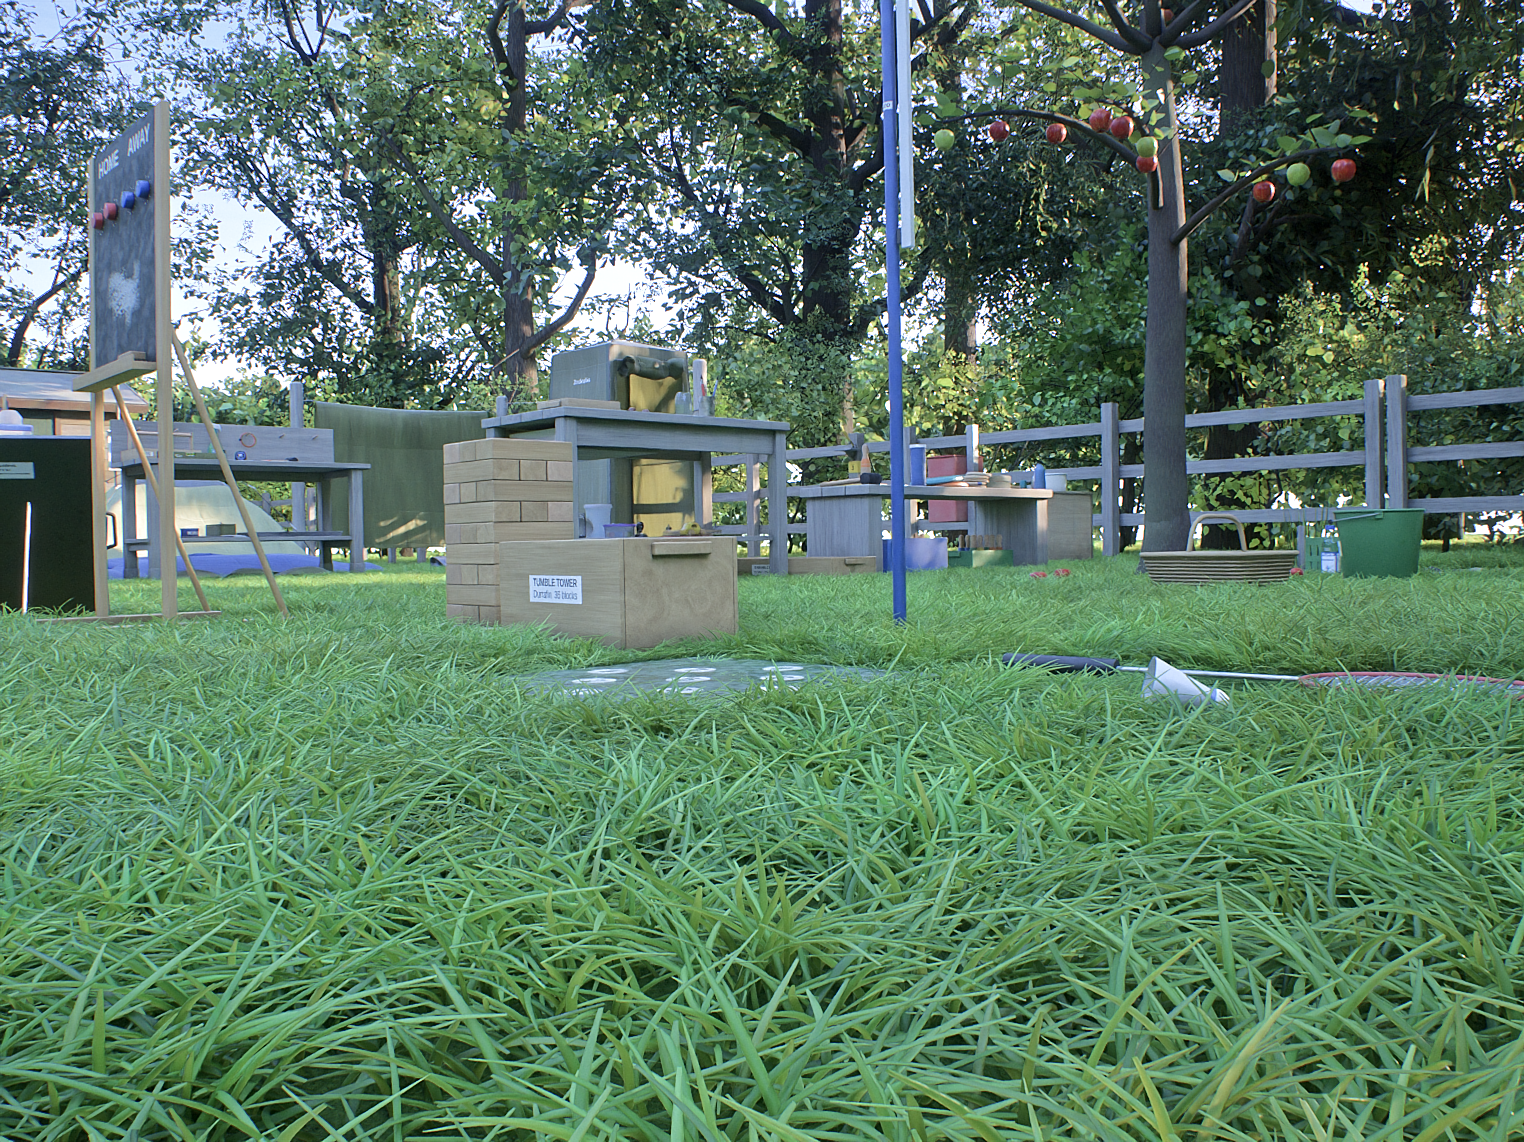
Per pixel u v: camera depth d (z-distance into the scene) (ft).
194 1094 1.255
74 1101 1.178
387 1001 1.433
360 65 65.731
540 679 5.710
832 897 1.898
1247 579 12.532
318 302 74.137
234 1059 1.324
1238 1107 1.181
